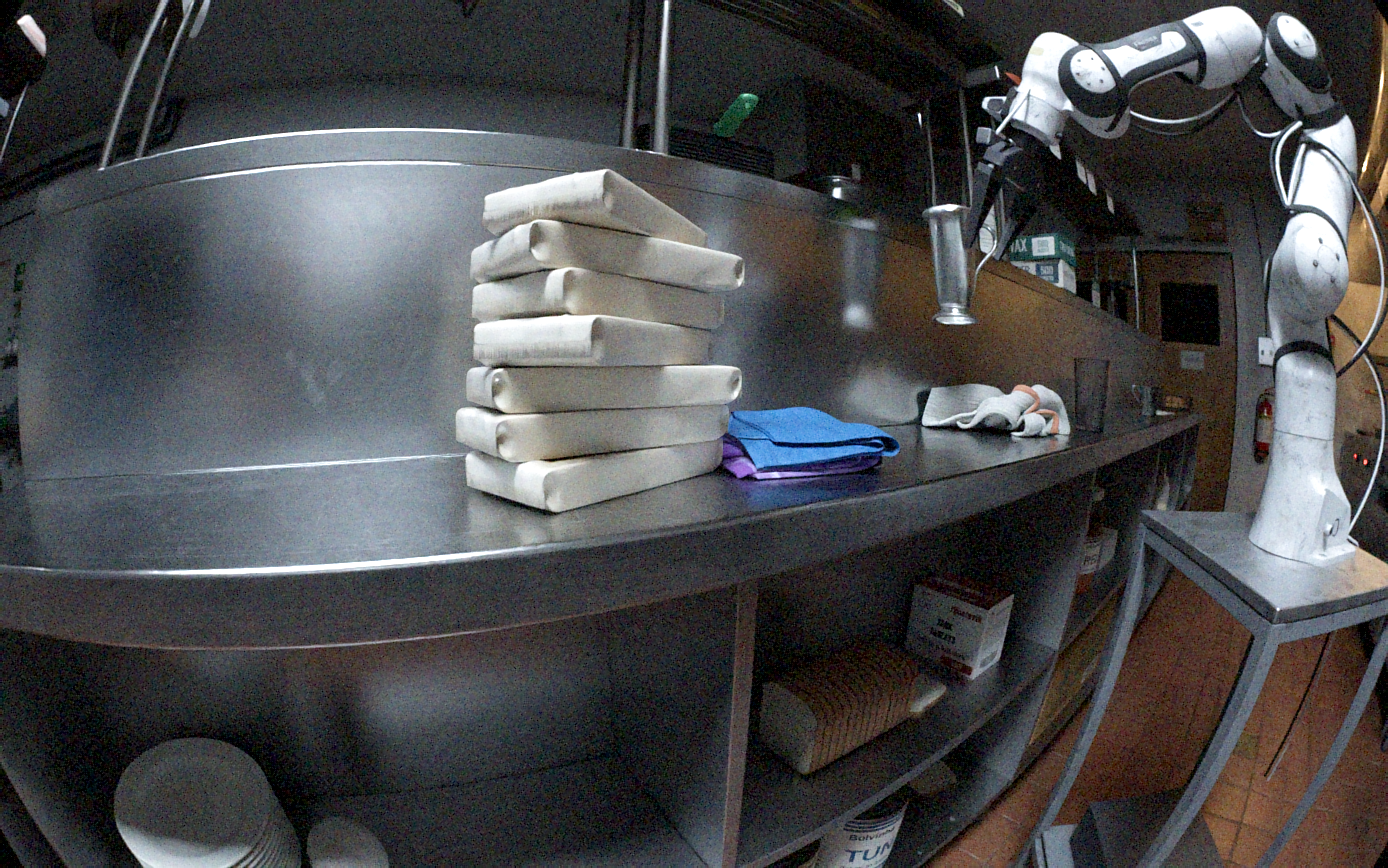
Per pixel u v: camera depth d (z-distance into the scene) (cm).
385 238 43.9
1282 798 42.4
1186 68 33.4
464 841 42.6
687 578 31.2
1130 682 129.8
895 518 40.5
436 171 45.3
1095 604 95.4
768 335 68.1
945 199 437.2
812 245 70.3
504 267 32.1
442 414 49.4
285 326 39.7
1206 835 35.2
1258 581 28.8
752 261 65.6
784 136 290.6
